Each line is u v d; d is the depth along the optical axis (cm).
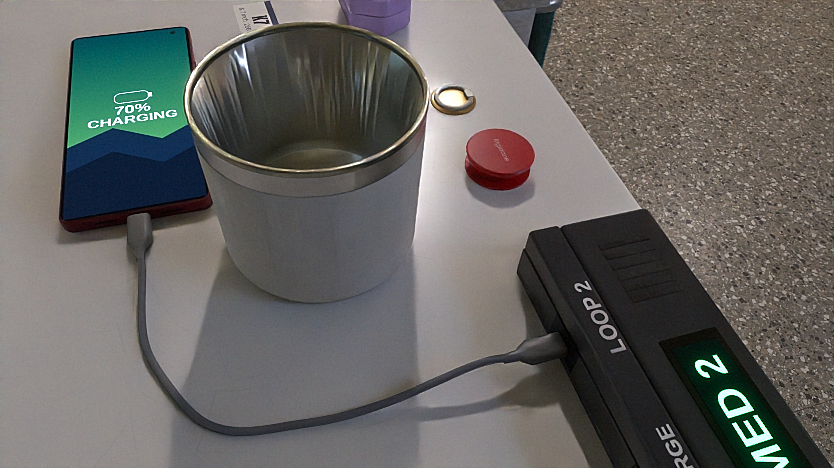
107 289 29.7
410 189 26.8
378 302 30.1
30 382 26.4
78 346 27.7
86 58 39.5
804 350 141.2
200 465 24.6
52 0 45.3
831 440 127.6
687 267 28.2
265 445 25.3
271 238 25.5
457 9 47.7
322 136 32.7
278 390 26.9
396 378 27.6
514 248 32.7
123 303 29.2
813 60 218.7
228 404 26.3
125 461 24.6
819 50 223.2
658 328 26.0
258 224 25.0
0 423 25.2
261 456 25.0
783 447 22.9
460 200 34.8
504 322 29.8
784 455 22.7
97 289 29.6
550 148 38.0
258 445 25.3
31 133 36.2
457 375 26.5
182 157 34.4
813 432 128.5
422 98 25.9
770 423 23.4
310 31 28.7
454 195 35.0
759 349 140.7
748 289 151.5
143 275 29.6
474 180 35.7
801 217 168.4
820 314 147.9
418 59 43.2
